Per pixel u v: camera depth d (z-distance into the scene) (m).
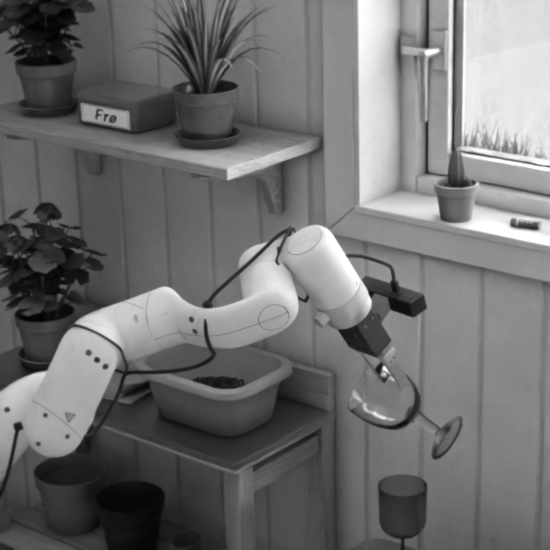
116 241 3.120
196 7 2.566
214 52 2.587
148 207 3.035
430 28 2.661
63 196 3.186
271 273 2.182
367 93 2.634
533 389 2.569
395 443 2.793
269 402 2.795
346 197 2.693
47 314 3.068
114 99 2.758
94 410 2.184
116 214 3.099
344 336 2.317
